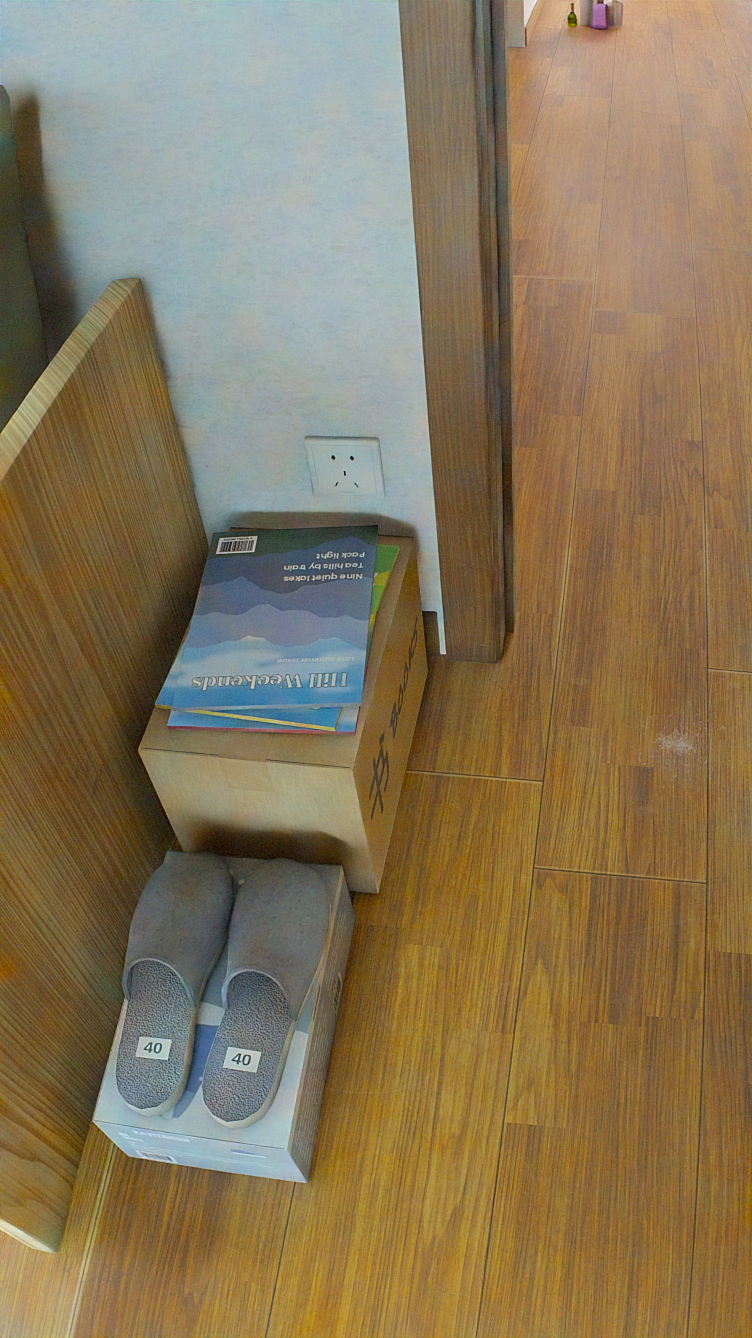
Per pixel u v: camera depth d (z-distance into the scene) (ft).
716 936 3.847
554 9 11.111
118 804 3.577
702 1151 3.402
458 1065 3.603
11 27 2.400
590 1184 3.356
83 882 3.348
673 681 4.527
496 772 4.285
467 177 2.840
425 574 4.275
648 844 4.076
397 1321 3.121
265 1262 3.232
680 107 8.605
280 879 3.450
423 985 3.775
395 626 3.799
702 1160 3.385
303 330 3.396
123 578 3.431
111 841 3.543
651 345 6.023
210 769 3.474
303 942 3.308
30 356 3.015
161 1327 3.105
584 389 5.759
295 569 3.819
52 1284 3.174
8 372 2.907
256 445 3.825
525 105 8.596
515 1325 3.106
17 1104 2.956
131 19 2.435
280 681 3.517
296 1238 3.276
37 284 3.282
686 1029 3.649
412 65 2.544
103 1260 3.227
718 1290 3.139
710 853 4.044
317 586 3.764
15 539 2.707
